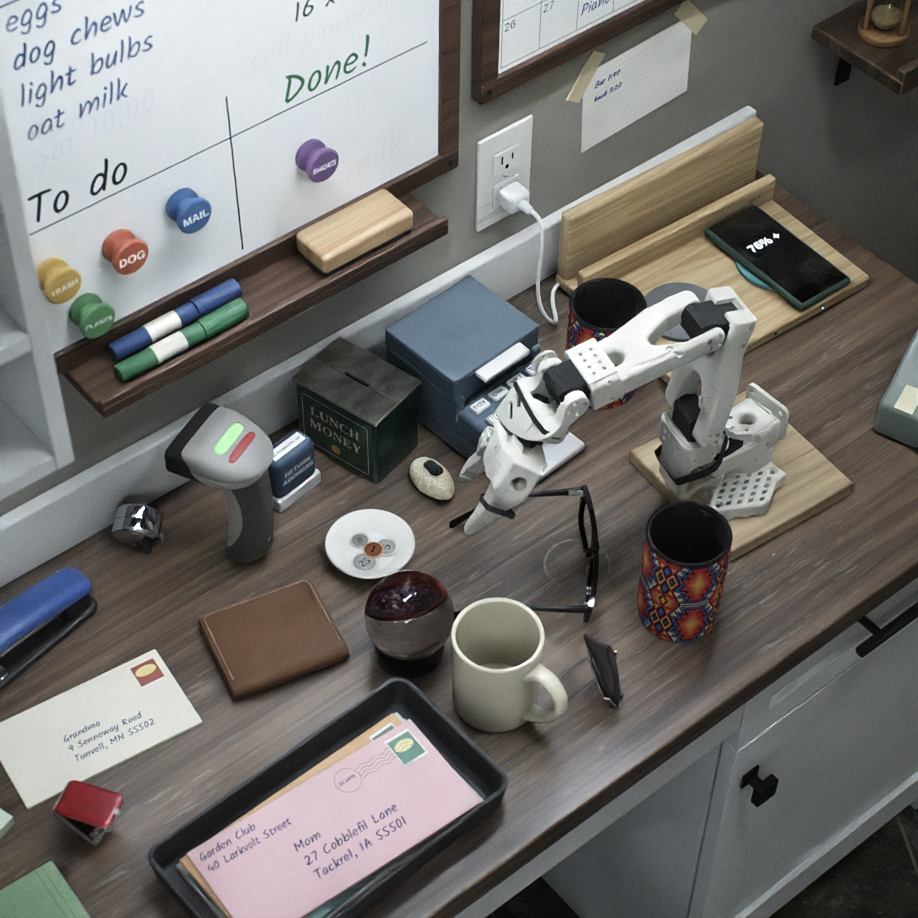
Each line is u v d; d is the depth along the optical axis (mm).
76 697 1745
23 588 1829
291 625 1782
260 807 1654
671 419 1818
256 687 1742
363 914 1610
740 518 1875
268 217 1770
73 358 1704
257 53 1638
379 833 1635
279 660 1756
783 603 1829
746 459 1867
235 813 1661
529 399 1698
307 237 1787
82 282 1664
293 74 1681
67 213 1606
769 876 2278
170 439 1860
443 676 1769
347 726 1710
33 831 1658
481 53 1821
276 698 1750
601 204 2042
